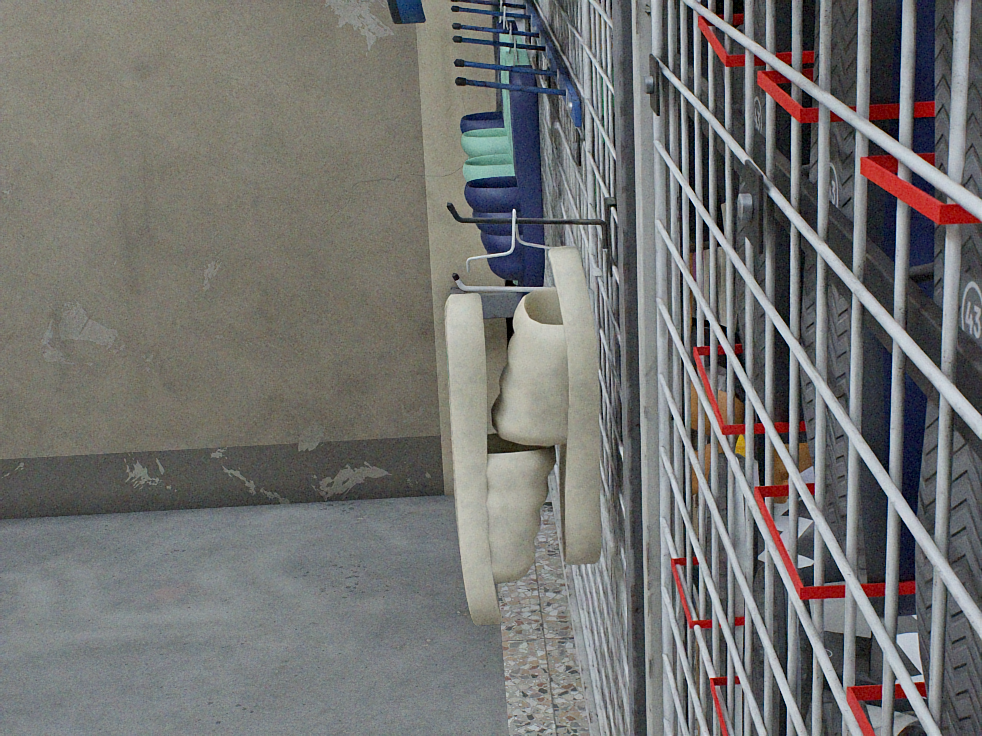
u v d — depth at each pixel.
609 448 1.524
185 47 2.629
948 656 0.508
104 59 2.631
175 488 2.858
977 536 0.467
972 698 0.486
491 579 1.394
